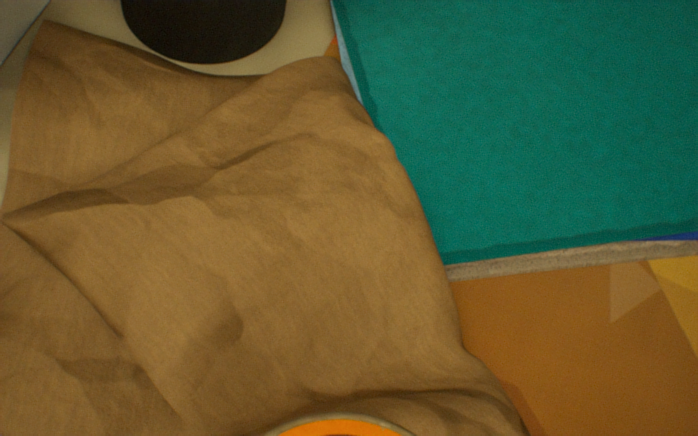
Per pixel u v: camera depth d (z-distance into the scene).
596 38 0.487
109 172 0.396
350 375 0.371
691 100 0.470
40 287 0.385
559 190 0.438
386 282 0.382
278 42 0.482
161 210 0.369
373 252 0.380
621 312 0.417
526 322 0.411
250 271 0.363
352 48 0.472
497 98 0.463
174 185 0.385
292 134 0.403
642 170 0.447
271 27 0.473
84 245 0.364
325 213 0.375
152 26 0.458
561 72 0.474
